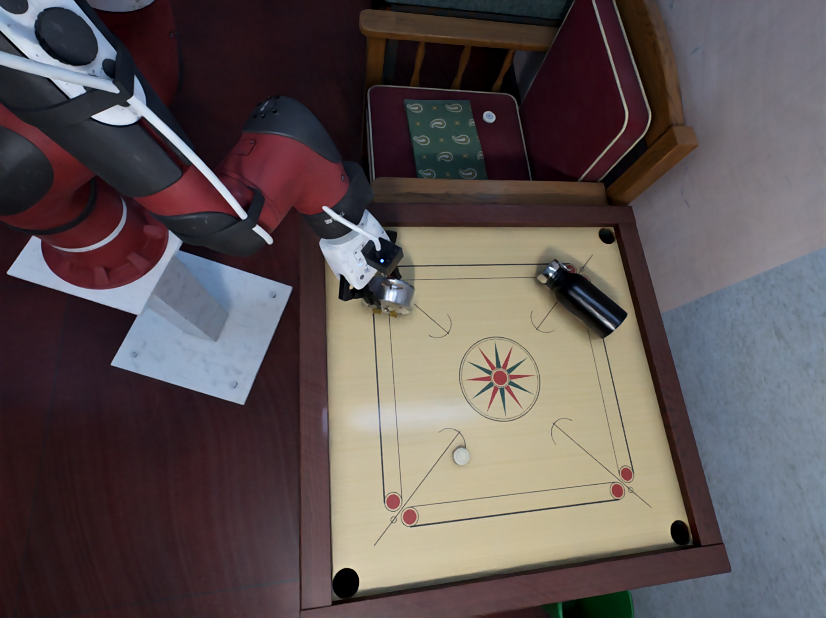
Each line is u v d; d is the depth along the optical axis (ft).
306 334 2.534
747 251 2.621
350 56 5.891
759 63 2.509
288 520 3.998
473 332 2.782
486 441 2.573
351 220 1.848
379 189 3.133
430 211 2.944
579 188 3.448
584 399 2.763
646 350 2.934
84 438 3.933
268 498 4.028
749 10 2.558
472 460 2.524
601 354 2.886
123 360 4.159
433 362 2.673
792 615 2.427
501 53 6.217
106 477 3.866
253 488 4.034
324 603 2.125
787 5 2.344
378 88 4.226
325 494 2.280
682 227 3.109
